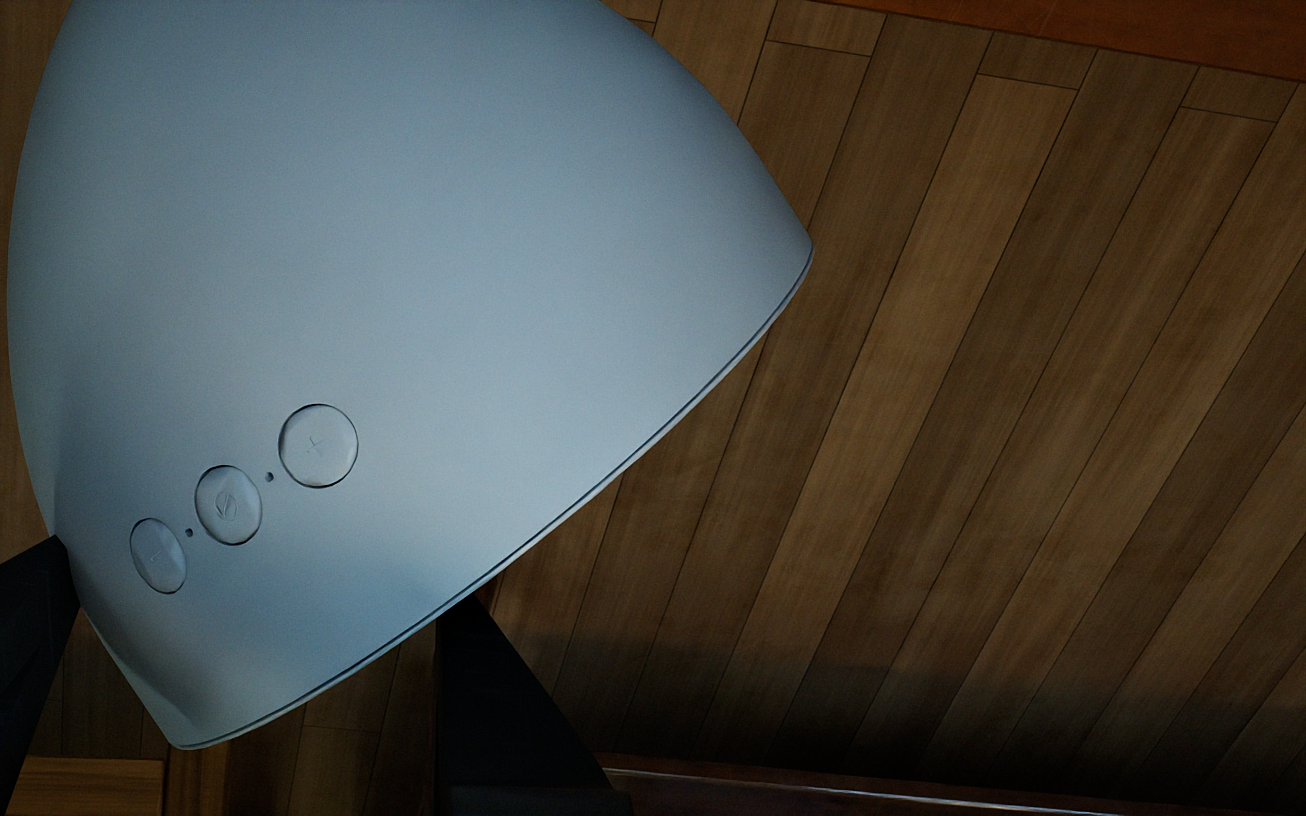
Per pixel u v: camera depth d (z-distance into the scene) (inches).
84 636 67.05
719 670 69.23
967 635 68.15
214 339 10.34
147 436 10.53
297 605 10.36
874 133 52.45
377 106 10.51
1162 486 62.85
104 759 60.40
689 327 10.58
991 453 61.54
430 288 10.21
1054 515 63.73
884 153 52.94
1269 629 68.36
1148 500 63.32
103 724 70.72
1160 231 55.14
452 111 10.54
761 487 62.42
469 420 10.15
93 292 10.74
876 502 63.06
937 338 57.92
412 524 10.17
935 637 68.18
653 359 10.43
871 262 55.73
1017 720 71.86
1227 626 68.17
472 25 10.91
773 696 70.41
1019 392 59.62
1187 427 60.91
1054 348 58.33
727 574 65.46
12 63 50.11
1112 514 63.77
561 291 10.32
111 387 10.64
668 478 62.01
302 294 10.24
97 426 10.74
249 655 10.57
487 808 9.08
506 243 10.31
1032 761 73.79
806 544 64.46
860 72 51.01
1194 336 58.10
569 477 10.21
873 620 67.42
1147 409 60.29
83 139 11.00
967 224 54.80
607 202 10.57
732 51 50.45
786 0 49.37
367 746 72.04
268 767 72.87
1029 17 18.88
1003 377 59.15
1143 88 51.56
